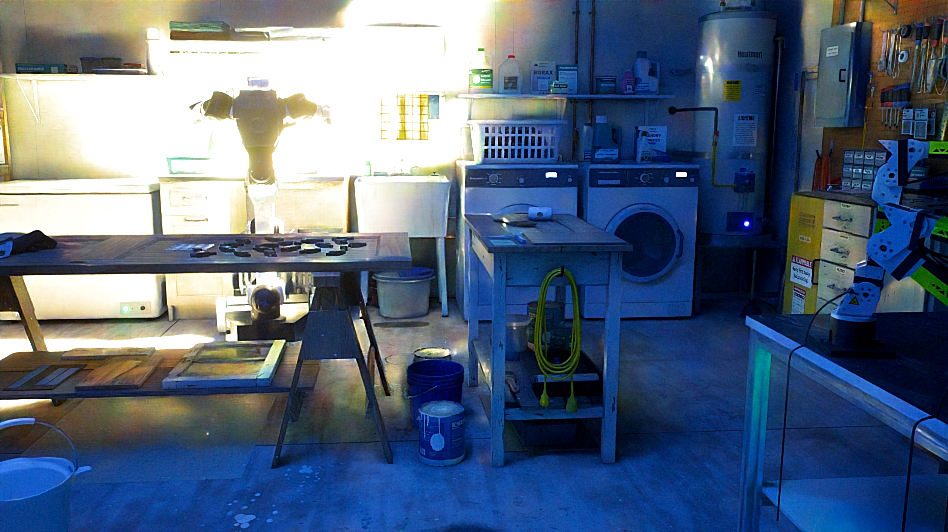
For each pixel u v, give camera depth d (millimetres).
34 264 2705
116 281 4880
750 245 5164
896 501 2109
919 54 3912
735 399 3588
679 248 4877
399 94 5037
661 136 5281
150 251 3054
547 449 3018
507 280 2767
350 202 5510
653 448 3040
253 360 3191
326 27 5298
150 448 3022
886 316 2141
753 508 2203
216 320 5000
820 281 3860
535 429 3038
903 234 1404
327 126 4703
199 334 4666
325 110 4604
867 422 3315
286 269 2770
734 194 5163
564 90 5250
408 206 4930
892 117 4130
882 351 1751
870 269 1754
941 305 3083
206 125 5336
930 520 2008
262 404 3501
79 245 3199
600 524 2459
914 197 3478
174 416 3354
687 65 5558
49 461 2253
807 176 4987
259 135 4260
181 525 2445
